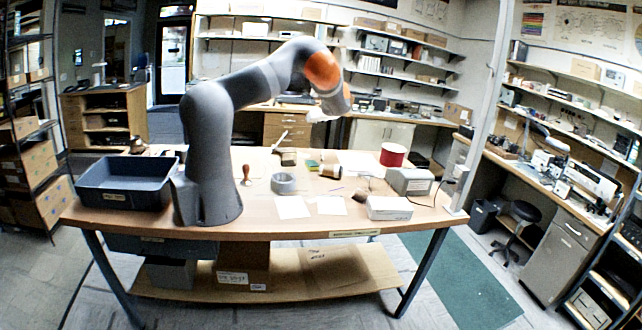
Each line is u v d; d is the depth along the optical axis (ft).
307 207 3.173
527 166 6.186
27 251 3.280
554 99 5.677
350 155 4.950
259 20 8.525
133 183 2.930
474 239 7.331
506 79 7.525
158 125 13.414
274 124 8.262
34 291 2.576
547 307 4.193
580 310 3.622
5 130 2.516
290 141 8.642
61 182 4.635
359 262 5.143
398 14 9.517
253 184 3.496
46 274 3.133
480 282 5.547
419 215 3.297
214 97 2.146
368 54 10.045
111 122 8.904
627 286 2.638
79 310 2.917
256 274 3.862
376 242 5.837
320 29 8.511
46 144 3.969
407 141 9.717
